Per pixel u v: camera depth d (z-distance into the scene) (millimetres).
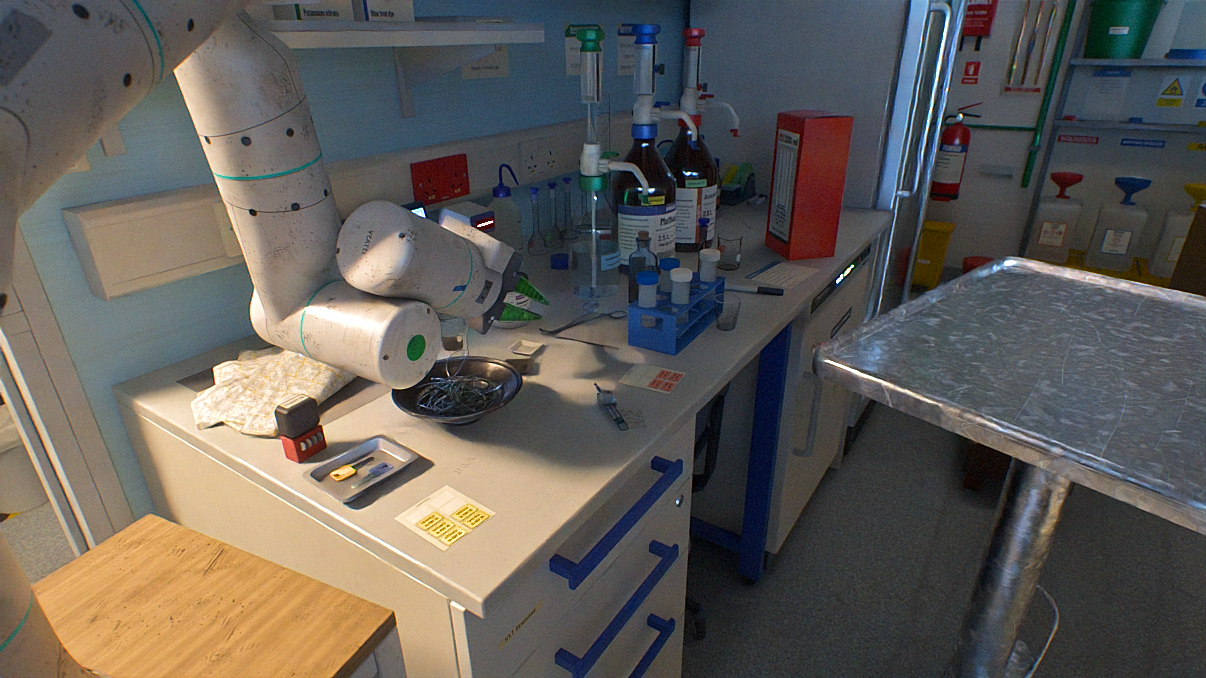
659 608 1072
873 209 1897
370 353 684
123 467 1016
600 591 869
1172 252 3058
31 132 331
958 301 1170
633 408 900
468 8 1372
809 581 1802
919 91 2308
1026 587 1141
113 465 995
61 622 551
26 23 332
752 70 1983
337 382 931
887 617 1689
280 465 788
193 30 435
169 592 580
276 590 581
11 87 321
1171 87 3049
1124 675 1530
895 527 1995
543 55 1597
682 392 938
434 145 1362
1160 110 3099
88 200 901
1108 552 1891
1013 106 3421
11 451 2021
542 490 739
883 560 1871
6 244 313
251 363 928
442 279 729
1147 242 3302
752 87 2001
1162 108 3093
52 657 426
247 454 809
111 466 992
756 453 1623
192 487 931
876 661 1571
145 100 930
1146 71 3078
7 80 320
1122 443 763
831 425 2019
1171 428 791
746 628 1662
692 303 1065
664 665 1160
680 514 1054
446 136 1401
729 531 1797
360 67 1197
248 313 1126
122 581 593
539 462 788
